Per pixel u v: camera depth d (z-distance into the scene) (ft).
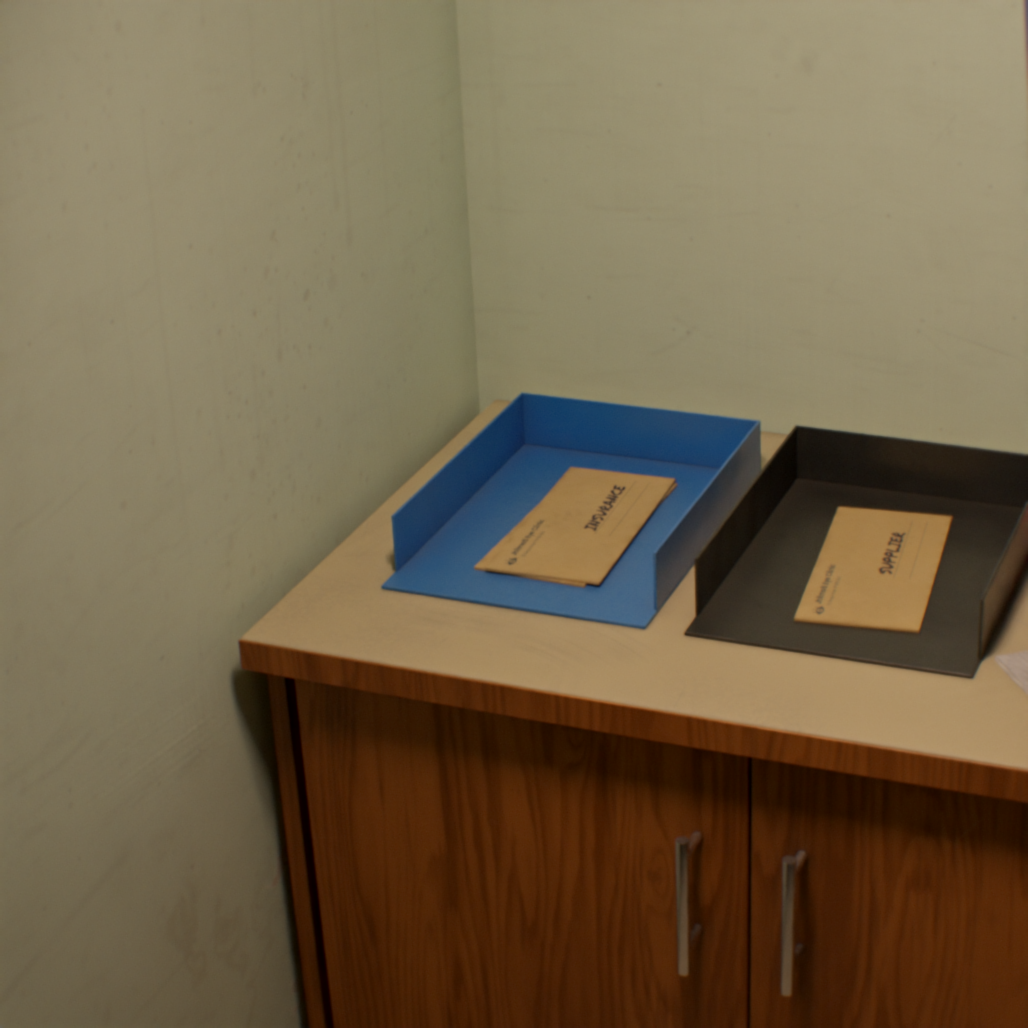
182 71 5.948
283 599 6.739
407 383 7.527
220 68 6.128
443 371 7.783
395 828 6.701
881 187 7.168
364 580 6.826
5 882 5.666
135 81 5.742
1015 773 5.702
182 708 6.411
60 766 5.848
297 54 6.520
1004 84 6.859
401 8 7.104
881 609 6.452
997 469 7.009
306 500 6.962
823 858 6.143
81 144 5.556
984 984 6.110
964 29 6.835
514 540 6.948
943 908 6.058
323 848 6.849
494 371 8.028
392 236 7.273
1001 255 7.103
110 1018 6.235
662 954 6.507
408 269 7.416
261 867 6.991
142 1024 6.408
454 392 7.892
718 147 7.332
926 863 6.018
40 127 5.380
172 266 6.046
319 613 6.647
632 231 7.584
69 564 5.771
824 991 6.335
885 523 6.953
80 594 5.838
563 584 6.711
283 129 6.508
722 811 6.209
